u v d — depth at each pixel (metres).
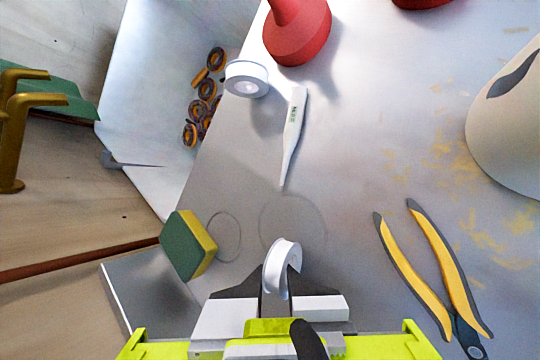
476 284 0.144
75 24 0.832
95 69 0.948
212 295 0.141
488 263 0.142
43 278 0.253
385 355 0.107
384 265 0.175
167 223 0.297
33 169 0.411
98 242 0.333
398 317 0.168
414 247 0.164
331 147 0.205
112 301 0.254
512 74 0.098
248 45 0.274
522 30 0.139
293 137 0.217
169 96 0.810
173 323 0.256
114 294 0.254
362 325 0.181
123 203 0.447
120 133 0.736
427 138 0.164
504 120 0.103
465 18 0.155
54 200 0.367
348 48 0.202
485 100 0.123
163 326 0.248
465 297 0.138
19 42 0.753
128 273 0.287
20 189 0.347
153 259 0.327
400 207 0.171
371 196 0.183
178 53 0.754
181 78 0.809
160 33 0.683
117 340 0.233
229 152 0.281
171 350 0.112
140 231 0.397
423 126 0.166
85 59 0.906
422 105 0.167
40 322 0.216
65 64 0.868
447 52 0.160
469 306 0.136
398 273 0.169
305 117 0.223
